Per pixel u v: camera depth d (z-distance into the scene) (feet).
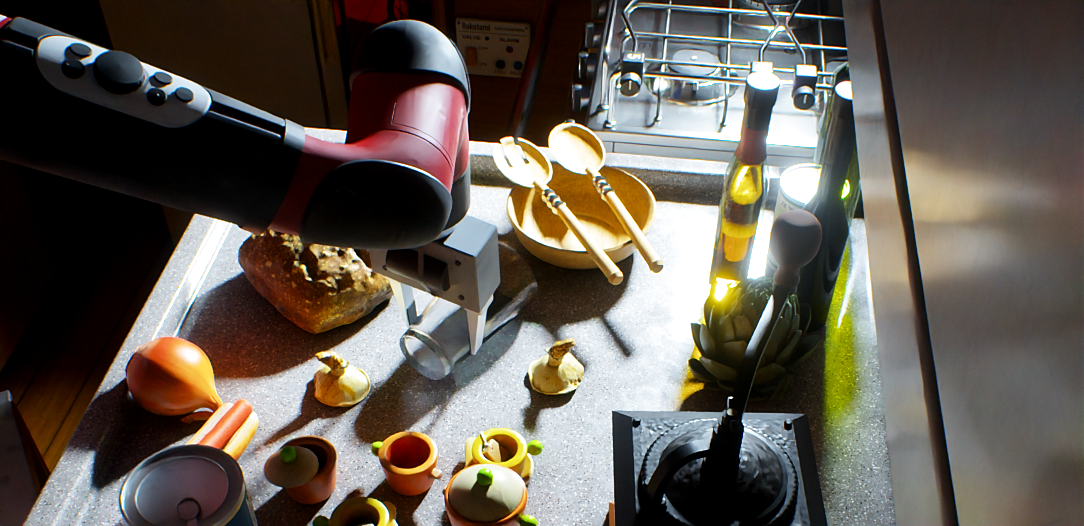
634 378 3.899
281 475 3.337
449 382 3.867
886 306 1.253
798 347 3.845
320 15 7.530
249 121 2.506
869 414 3.809
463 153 3.074
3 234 7.576
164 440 3.661
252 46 7.597
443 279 3.397
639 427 3.101
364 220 2.610
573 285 4.222
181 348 3.601
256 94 7.864
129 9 7.290
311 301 3.889
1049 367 0.733
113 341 8.292
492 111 7.785
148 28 7.402
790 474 2.965
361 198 2.574
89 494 3.487
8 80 2.304
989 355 0.862
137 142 2.401
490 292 3.532
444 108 2.789
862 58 1.573
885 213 1.309
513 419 3.757
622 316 4.112
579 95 5.222
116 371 3.729
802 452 3.064
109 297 8.615
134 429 3.690
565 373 3.814
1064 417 0.699
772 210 4.561
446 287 3.444
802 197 4.042
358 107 2.764
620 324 4.083
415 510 3.491
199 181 2.471
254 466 3.596
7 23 2.358
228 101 2.494
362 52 2.836
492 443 3.528
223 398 3.792
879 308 1.290
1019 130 0.843
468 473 3.250
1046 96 0.791
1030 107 0.823
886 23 1.419
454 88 2.851
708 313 3.851
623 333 4.051
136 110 2.386
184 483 3.063
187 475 3.082
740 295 3.620
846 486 3.594
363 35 11.337
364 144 2.619
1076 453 0.674
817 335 3.757
